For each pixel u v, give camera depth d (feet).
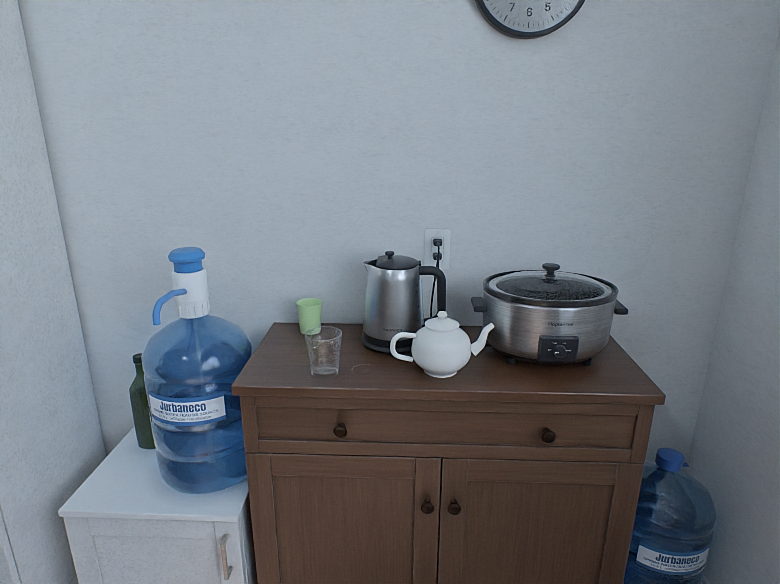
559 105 4.368
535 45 4.236
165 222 4.820
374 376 3.972
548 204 4.625
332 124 4.491
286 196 4.699
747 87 4.267
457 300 4.937
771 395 4.155
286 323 4.995
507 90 4.349
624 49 4.218
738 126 4.361
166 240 4.873
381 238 4.782
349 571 4.420
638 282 4.810
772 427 4.139
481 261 4.810
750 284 4.430
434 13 4.194
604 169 4.513
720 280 4.772
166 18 4.288
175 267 4.118
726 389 4.742
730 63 4.217
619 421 3.873
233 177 4.667
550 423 3.902
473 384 3.855
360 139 4.520
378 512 4.219
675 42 4.187
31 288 4.447
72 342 5.000
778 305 4.091
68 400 4.953
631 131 4.408
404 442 3.997
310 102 4.443
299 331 4.808
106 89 4.479
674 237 4.669
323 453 4.037
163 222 4.821
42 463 4.611
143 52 4.375
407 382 3.883
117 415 5.487
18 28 4.258
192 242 4.869
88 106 4.529
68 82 4.475
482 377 3.959
